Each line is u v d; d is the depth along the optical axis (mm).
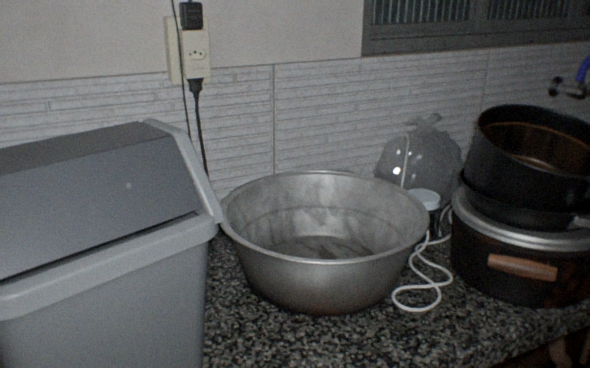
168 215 570
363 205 1027
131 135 599
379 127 1232
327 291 778
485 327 800
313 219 1060
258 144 1102
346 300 795
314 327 795
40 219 492
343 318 817
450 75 1273
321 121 1149
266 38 1031
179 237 563
